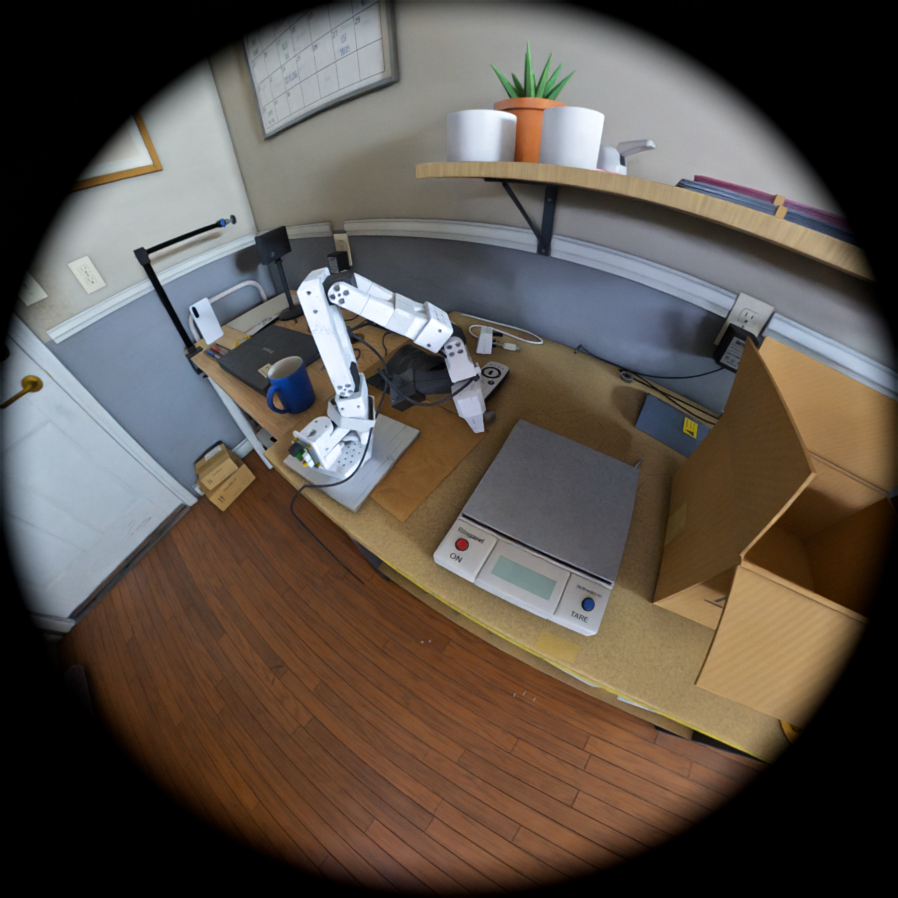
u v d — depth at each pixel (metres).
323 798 0.523
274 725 0.659
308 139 0.566
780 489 0.133
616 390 0.541
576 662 0.248
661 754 0.562
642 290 0.462
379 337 0.756
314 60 0.384
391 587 1.039
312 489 0.402
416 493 0.397
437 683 0.804
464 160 0.255
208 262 0.876
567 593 0.276
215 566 1.037
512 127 0.229
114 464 0.826
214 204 0.773
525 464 0.378
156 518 1.068
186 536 1.118
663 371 0.538
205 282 0.912
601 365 0.598
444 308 0.785
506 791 0.553
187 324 0.926
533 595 0.278
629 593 0.293
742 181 0.243
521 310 0.660
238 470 1.252
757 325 0.351
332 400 0.381
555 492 0.349
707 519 0.248
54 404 0.572
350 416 0.361
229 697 0.695
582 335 0.611
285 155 0.638
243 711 0.672
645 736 0.611
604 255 0.452
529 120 0.261
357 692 0.771
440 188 0.535
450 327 0.300
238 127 0.621
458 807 0.526
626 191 0.191
